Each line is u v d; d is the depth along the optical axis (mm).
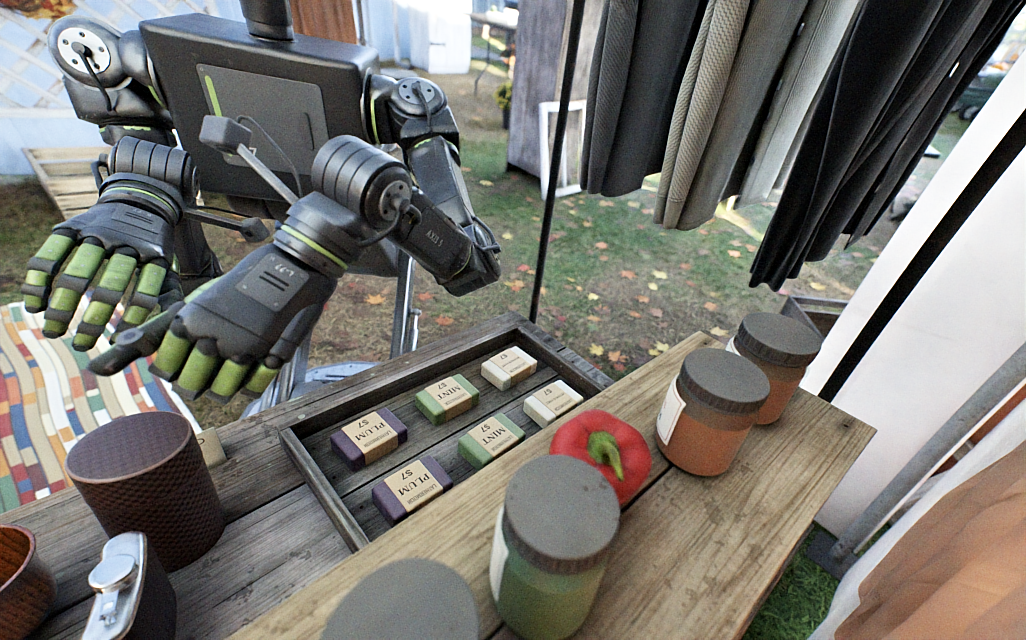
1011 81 982
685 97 773
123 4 2565
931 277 1143
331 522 600
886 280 1196
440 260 582
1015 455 539
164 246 525
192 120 811
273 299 397
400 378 752
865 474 1418
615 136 961
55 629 502
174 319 392
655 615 364
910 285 850
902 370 1256
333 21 2652
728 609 376
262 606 525
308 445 672
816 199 703
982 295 1108
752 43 757
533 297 1567
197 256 749
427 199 500
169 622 486
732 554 411
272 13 777
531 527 291
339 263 427
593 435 407
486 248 681
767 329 504
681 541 413
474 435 682
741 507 448
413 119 816
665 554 402
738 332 514
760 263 801
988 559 417
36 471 1440
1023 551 390
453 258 608
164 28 746
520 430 701
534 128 3589
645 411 530
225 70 772
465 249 615
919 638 453
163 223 557
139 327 385
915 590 537
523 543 288
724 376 431
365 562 367
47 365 1742
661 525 422
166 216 572
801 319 2003
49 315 455
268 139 429
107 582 416
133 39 776
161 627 466
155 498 483
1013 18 853
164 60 765
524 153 3746
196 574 544
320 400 750
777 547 422
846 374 967
